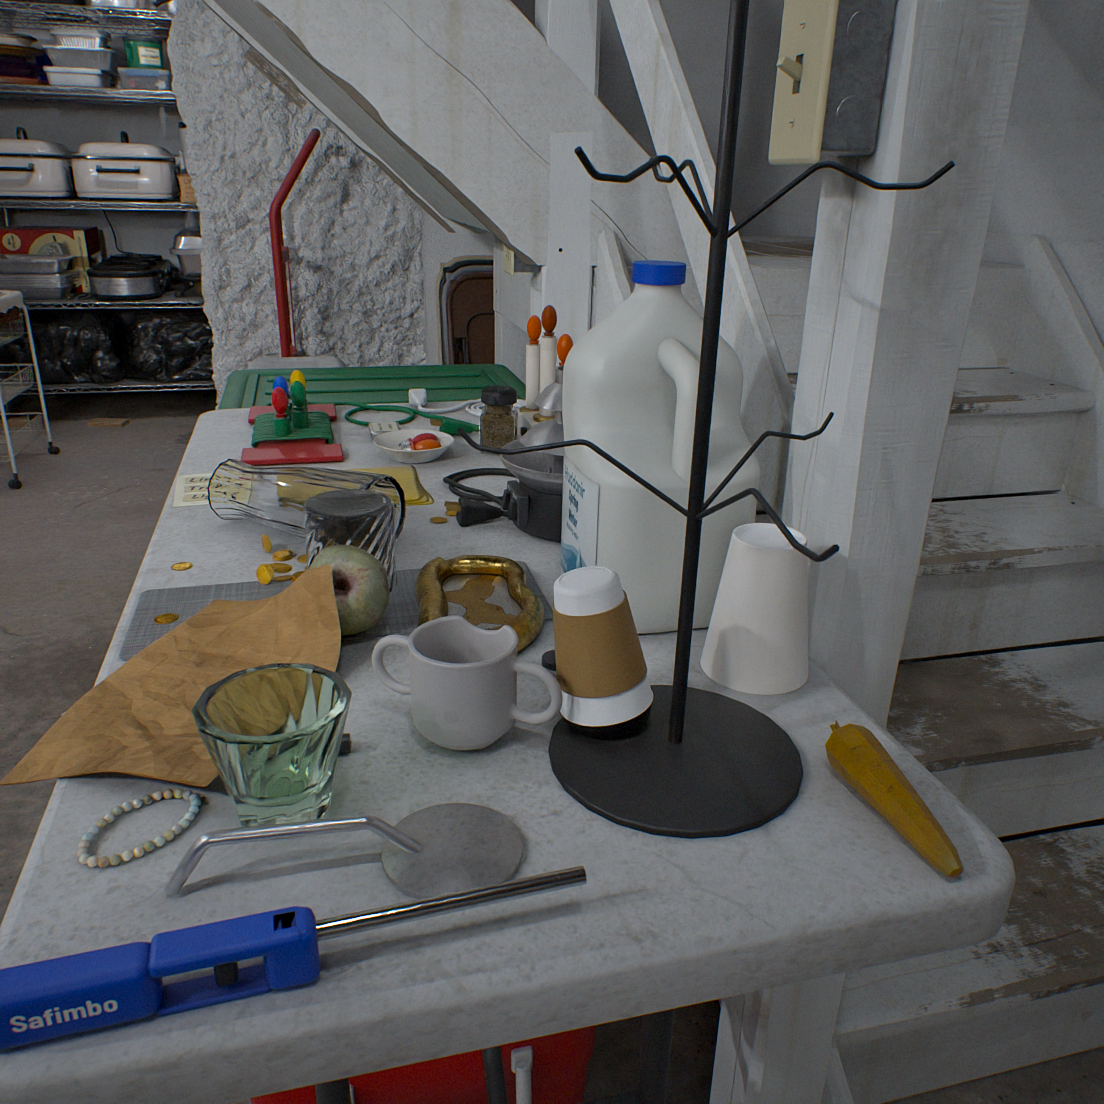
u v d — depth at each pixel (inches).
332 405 57.82
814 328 28.70
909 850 21.14
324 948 18.03
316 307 113.57
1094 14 64.06
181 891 19.34
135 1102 16.07
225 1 70.75
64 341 160.26
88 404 176.94
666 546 29.47
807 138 24.44
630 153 59.27
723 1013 39.99
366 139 80.40
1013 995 44.35
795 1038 37.13
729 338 37.58
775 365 34.68
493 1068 29.31
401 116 55.03
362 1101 35.80
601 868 20.32
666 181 21.91
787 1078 37.97
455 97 55.41
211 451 49.17
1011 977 44.90
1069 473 67.04
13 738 74.12
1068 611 60.78
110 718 25.14
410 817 21.44
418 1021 17.09
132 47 147.30
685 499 29.01
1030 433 65.18
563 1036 37.35
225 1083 16.44
